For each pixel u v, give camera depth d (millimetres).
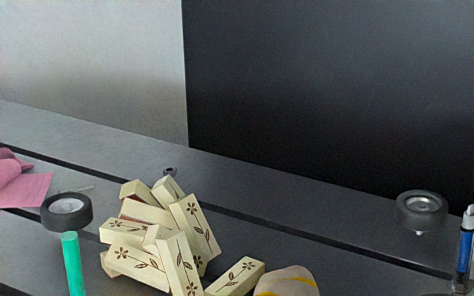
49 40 1608
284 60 1313
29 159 1103
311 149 1361
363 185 1337
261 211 970
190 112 1465
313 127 1340
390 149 1281
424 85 1204
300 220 950
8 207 986
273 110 1367
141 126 1576
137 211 870
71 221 886
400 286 830
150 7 1440
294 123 1356
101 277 853
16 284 844
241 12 1317
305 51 1286
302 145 1367
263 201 991
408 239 909
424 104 1217
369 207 974
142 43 1485
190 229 855
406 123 1246
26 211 981
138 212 870
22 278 853
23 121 1216
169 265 792
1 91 1752
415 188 1287
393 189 1310
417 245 898
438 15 1146
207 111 1443
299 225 940
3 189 1022
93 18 1522
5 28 1660
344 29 1233
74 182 1042
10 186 1029
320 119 1326
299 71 1307
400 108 1241
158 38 1461
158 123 1550
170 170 1059
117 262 816
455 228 928
